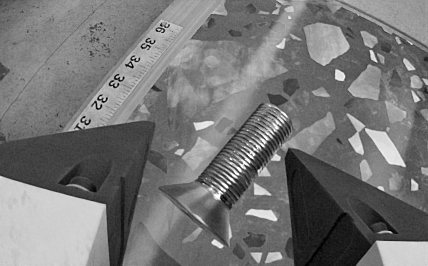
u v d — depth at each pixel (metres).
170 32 0.319
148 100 0.283
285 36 0.317
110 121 0.274
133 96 0.286
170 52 0.308
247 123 0.117
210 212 0.098
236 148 0.110
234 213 0.237
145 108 0.279
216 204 0.102
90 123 0.272
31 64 1.476
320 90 0.286
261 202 0.241
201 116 0.275
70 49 1.508
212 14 0.332
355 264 0.057
